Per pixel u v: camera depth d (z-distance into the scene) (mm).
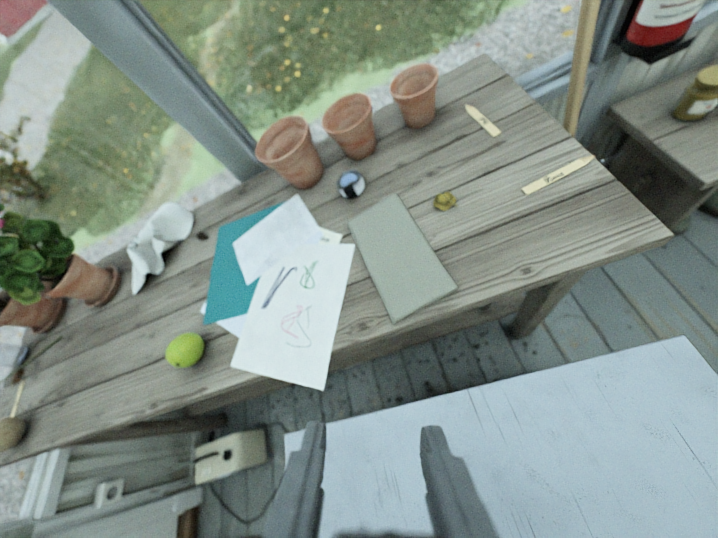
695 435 281
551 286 582
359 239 545
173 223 786
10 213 649
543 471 312
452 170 542
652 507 273
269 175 763
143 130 3349
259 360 530
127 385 637
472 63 643
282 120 627
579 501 293
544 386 342
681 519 263
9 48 7152
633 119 820
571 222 421
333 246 575
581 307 1054
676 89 809
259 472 1255
